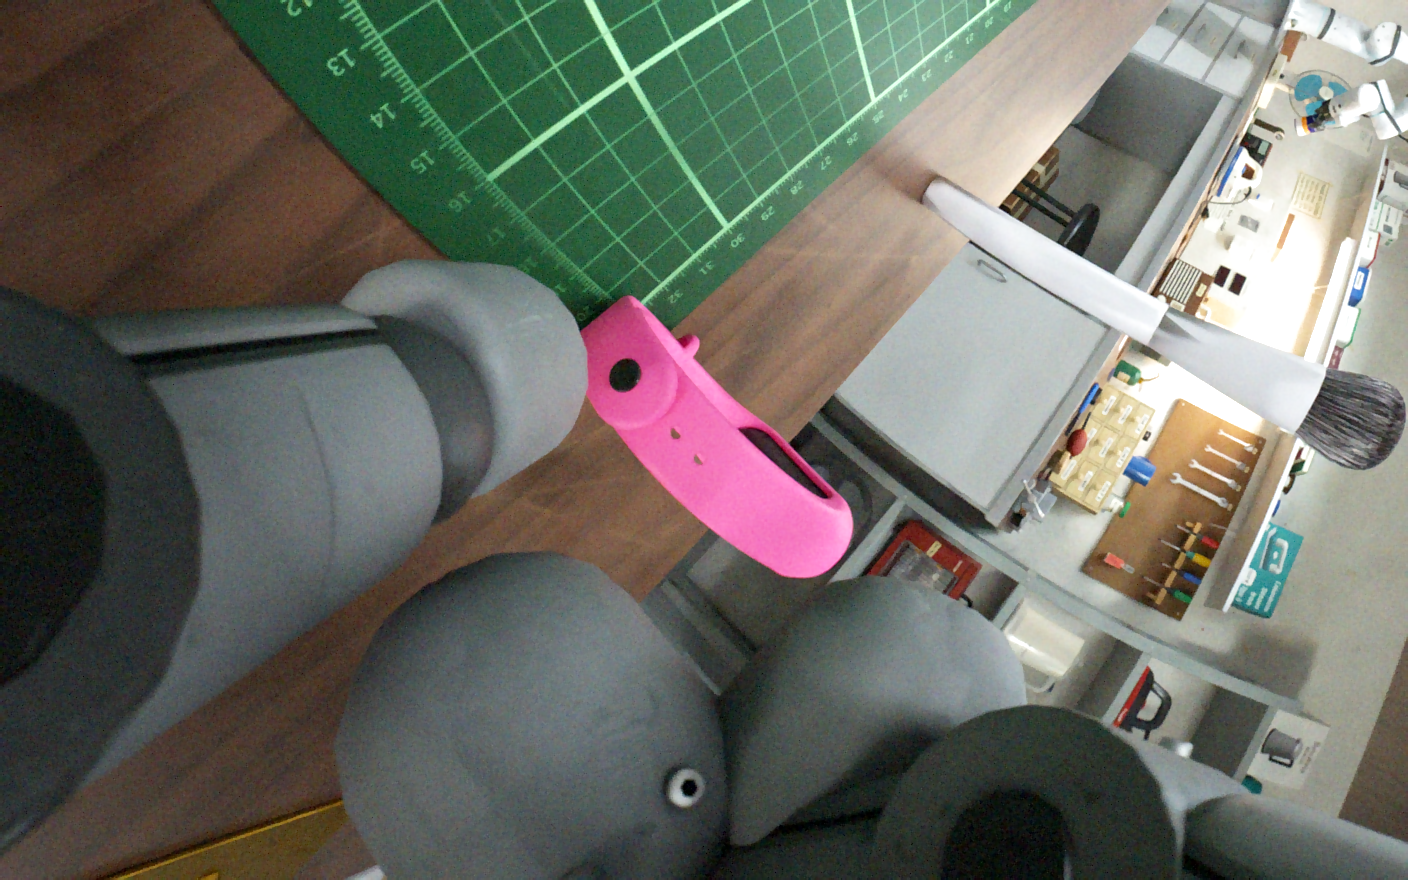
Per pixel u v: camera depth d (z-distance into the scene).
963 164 0.214
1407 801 0.590
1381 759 0.772
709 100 0.099
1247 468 1.651
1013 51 0.216
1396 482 1.591
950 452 1.149
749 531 0.060
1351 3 2.902
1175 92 2.368
